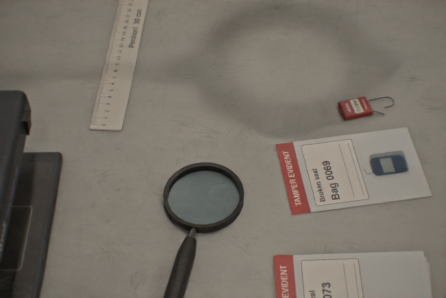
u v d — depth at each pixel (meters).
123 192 0.861
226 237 0.824
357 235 0.821
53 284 0.797
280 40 0.991
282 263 0.800
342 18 1.011
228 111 0.925
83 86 0.954
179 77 0.959
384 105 0.924
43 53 0.989
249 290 0.787
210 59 0.975
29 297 0.771
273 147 0.892
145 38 0.999
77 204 0.854
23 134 0.788
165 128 0.912
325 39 0.990
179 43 0.992
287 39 0.991
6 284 0.780
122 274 0.802
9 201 0.741
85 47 0.993
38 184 0.850
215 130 0.909
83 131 0.913
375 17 1.010
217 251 0.815
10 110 0.784
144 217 0.842
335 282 0.785
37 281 0.782
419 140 0.892
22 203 0.836
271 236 0.823
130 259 0.812
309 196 0.850
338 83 0.946
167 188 0.851
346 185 0.857
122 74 0.960
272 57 0.974
